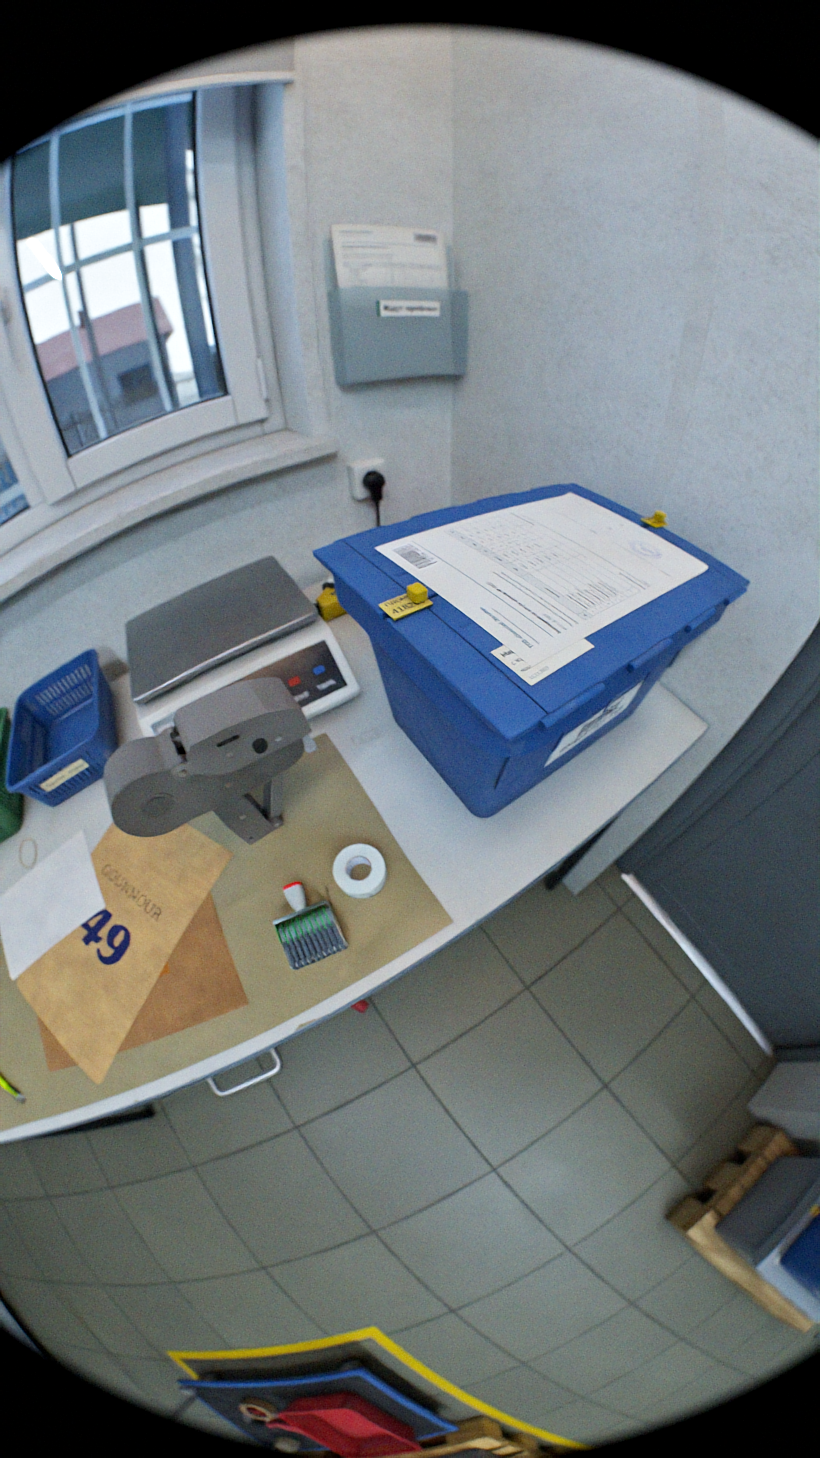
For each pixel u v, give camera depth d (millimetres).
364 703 586
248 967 376
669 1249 483
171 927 392
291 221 261
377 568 350
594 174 151
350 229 305
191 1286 387
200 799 347
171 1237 508
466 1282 508
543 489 478
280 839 464
